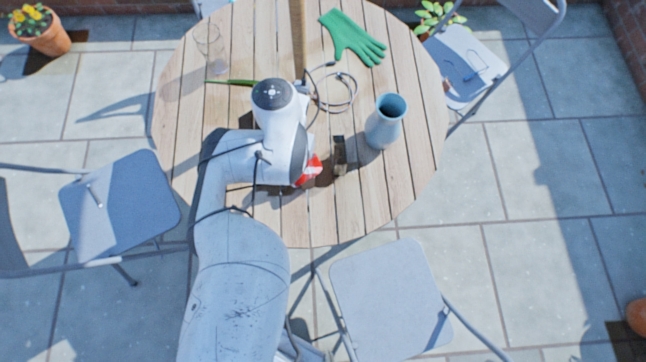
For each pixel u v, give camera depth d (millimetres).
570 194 1785
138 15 2092
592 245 1695
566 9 2233
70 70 1936
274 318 335
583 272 1647
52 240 1609
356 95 1103
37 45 1835
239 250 361
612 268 1659
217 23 1184
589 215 1751
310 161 928
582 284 1627
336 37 1174
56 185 1702
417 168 1022
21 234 1614
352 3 1238
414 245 1208
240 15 1200
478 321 1554
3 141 1773
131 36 2034
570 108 1969
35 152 1759
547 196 1776
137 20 2076
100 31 2038
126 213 1211
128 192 1237
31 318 1492
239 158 535
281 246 395
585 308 1590
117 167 1269
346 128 1060
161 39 2033
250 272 344
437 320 1126
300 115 582
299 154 546
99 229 1188
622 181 1821
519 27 2166
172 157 1007
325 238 940
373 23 1209
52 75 1921
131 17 2083
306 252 1633
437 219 1712
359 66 1143
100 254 1159
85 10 2036
